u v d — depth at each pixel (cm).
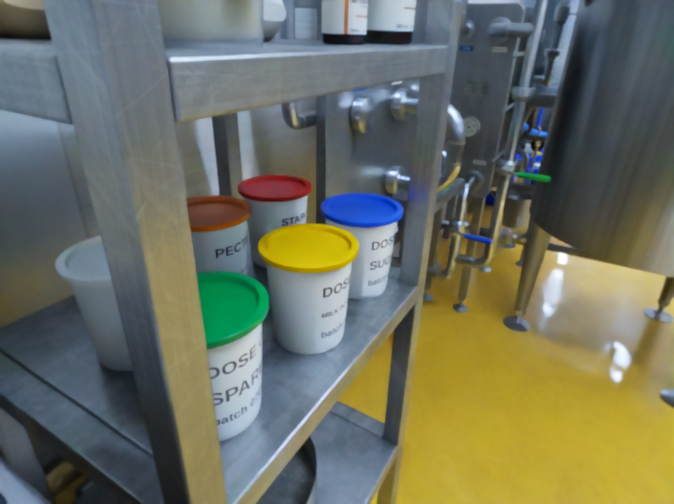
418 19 111.2
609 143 132.3
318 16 80.7
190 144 92.3
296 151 125.7
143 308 24.4
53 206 71.6
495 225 161.1
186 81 22.2
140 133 20.7
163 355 25.7
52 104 21.4
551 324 196.4
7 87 23.0
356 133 98.1
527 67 137.1
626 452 137.1
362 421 91.4
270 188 72.0
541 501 121.9
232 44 38.7
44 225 71.1
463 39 156.7
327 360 53.5
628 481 128.3
